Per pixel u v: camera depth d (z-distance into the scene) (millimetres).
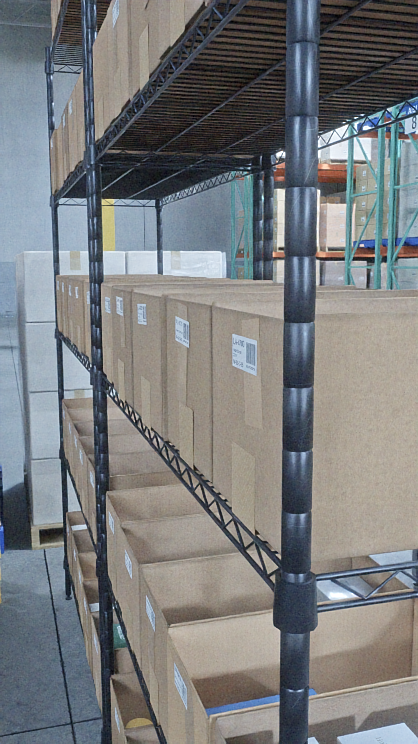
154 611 1187
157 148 1652
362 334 602
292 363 557
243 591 1365
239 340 698
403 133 11937
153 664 1214
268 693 1147
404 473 634
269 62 957
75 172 2050
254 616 1120
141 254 3565
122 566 1502
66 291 2440
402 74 1019
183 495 1793
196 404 878
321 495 613
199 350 852
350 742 827
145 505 1769
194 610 1341
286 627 584
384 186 11074
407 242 11389
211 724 875
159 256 2973
